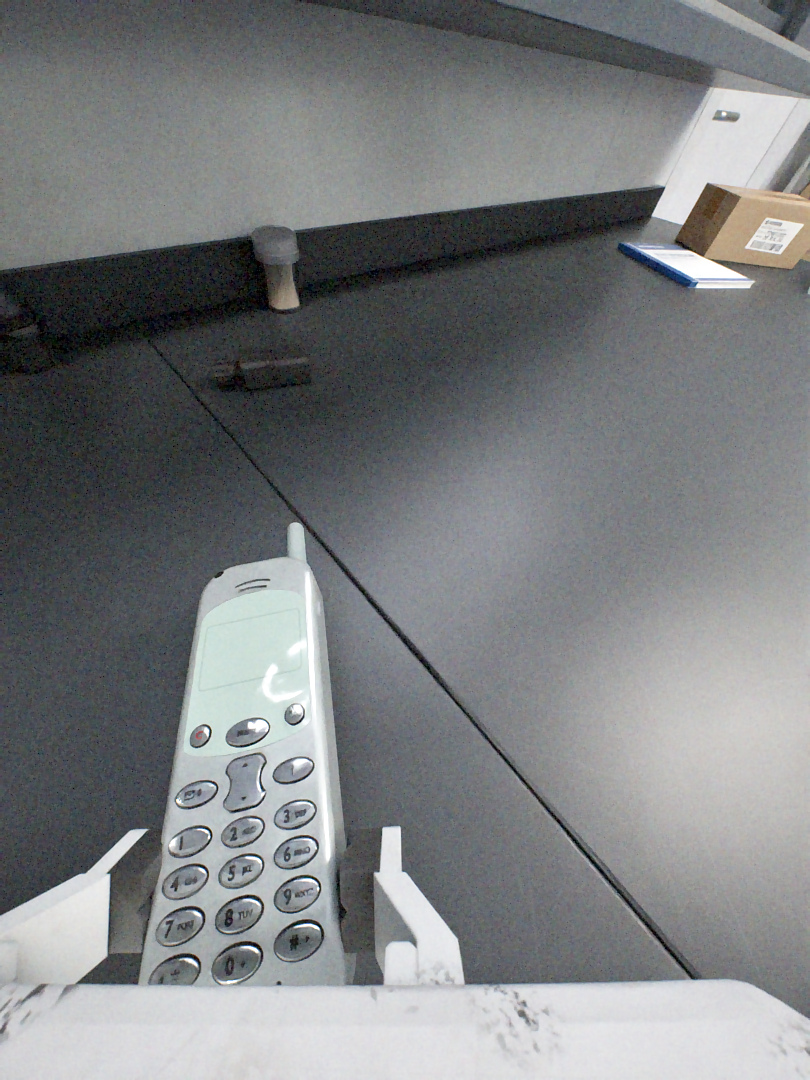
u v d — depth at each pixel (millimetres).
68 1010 51
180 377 343
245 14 317
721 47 398
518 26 311
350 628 204
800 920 143
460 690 188
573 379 395
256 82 349
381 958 79
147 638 192
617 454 320
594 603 226
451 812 157
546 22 273
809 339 524
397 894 77
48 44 265
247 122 363
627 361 432
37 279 328
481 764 169
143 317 398
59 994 53
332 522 249
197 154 355
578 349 441
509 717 182
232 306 440
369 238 507
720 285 635
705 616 226
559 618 218
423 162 505
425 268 575
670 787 169
